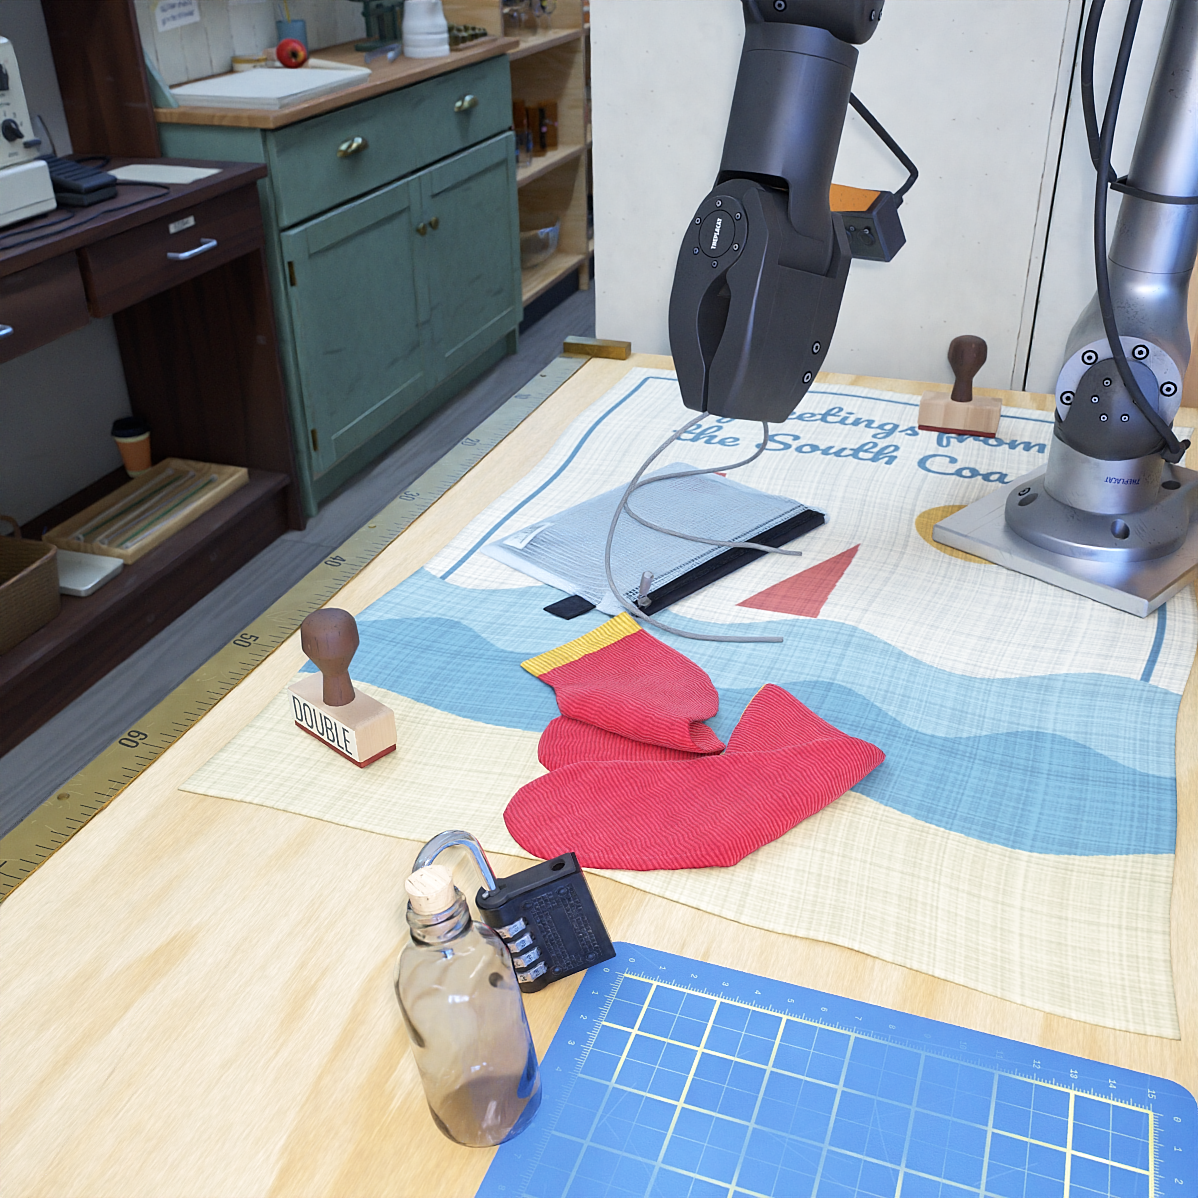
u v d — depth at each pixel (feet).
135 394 9.399
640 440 3.219
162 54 9.167
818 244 2.473
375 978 1.694
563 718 2.173
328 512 9.735
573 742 2.111
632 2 3.458
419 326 10.593
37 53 8.224
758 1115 1.485
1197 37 2.169
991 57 3.225
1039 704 2.197
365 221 9.530
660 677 2.255
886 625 2.430
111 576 7.902
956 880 1.826
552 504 2.911
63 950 1.750
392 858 1.896
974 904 1.785
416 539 2.782
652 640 2.381
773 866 1.859
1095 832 1.911
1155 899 1.786
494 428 3.295
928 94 3.313
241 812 1.995
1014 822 1.933
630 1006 1.628
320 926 1.778
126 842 1.940
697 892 1.812
